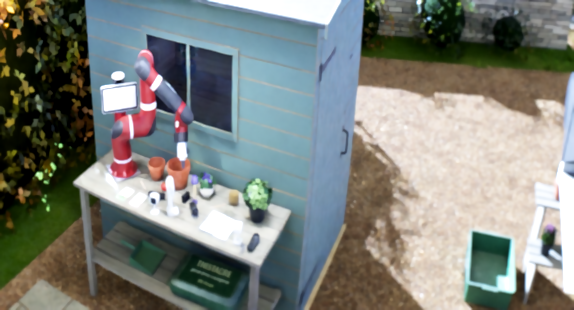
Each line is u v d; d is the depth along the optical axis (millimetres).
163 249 4214
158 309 4130
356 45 4199
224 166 3835
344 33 3800
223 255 4027
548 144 5332
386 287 4064
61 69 5467
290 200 3584
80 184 3965
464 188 4963
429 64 7279
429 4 7320
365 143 5839
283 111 3469
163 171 3963
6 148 4870
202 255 4149
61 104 5563
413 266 4211
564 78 6523
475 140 5625
